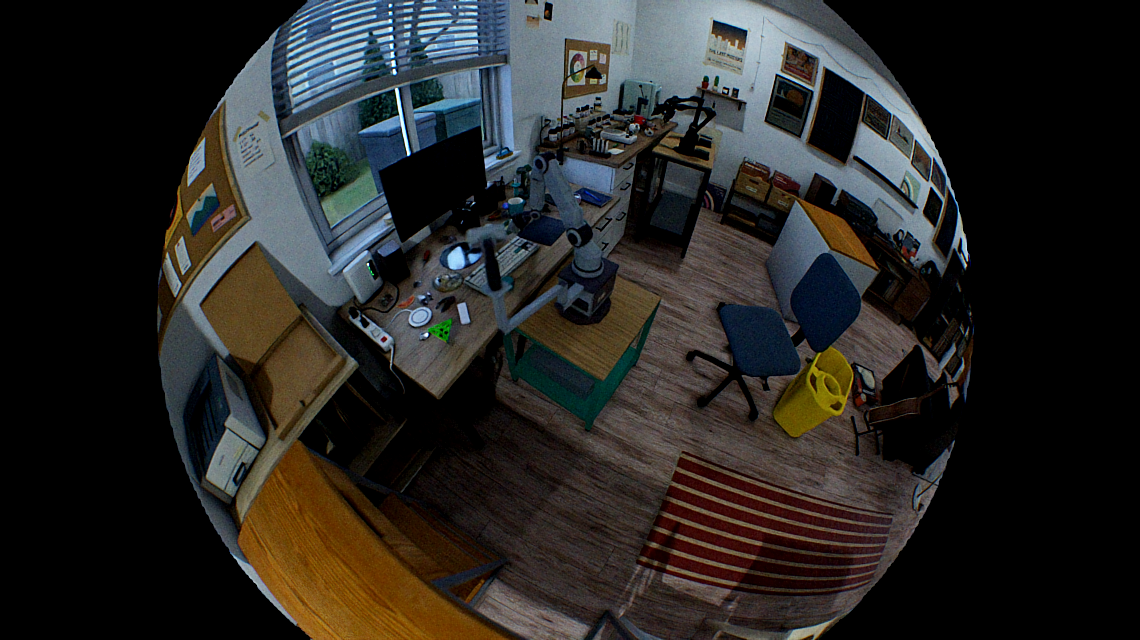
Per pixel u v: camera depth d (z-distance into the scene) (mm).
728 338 1418
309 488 439
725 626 679
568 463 1450
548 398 1691
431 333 1041
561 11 1321
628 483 1381
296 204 749
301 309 886
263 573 213
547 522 1247
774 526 1137
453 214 1486
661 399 1697
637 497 1331
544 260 1315
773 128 2264
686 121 2758
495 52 1269
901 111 896
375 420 1068
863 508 1036
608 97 2491
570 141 1995
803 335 1364
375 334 972
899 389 1281
